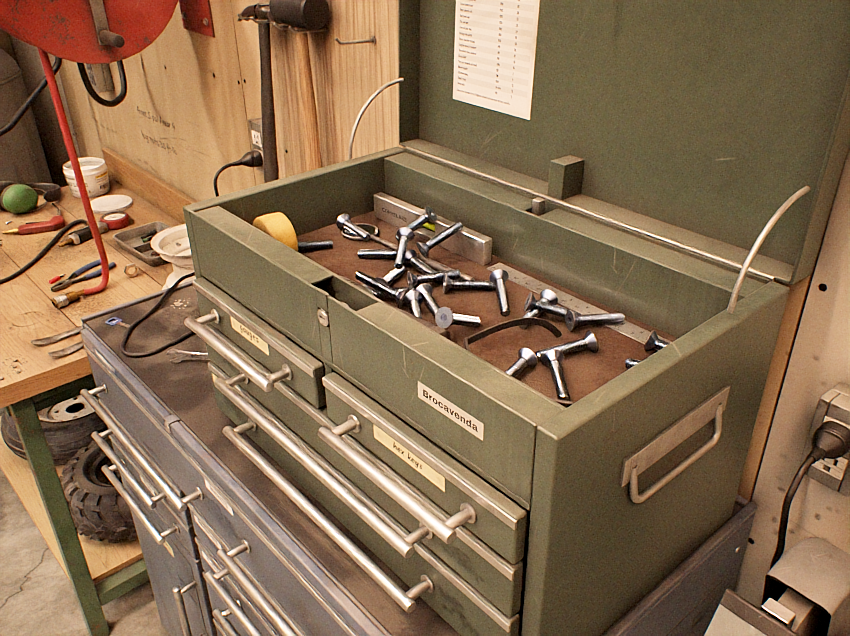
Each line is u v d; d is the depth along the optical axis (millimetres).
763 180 815
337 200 1133
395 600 788
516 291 958
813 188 779
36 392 1523
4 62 2404
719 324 726
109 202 2245
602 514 693
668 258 856
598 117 947
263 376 871
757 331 772
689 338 706
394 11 1148
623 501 713
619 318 880
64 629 1953
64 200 2289
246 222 958
